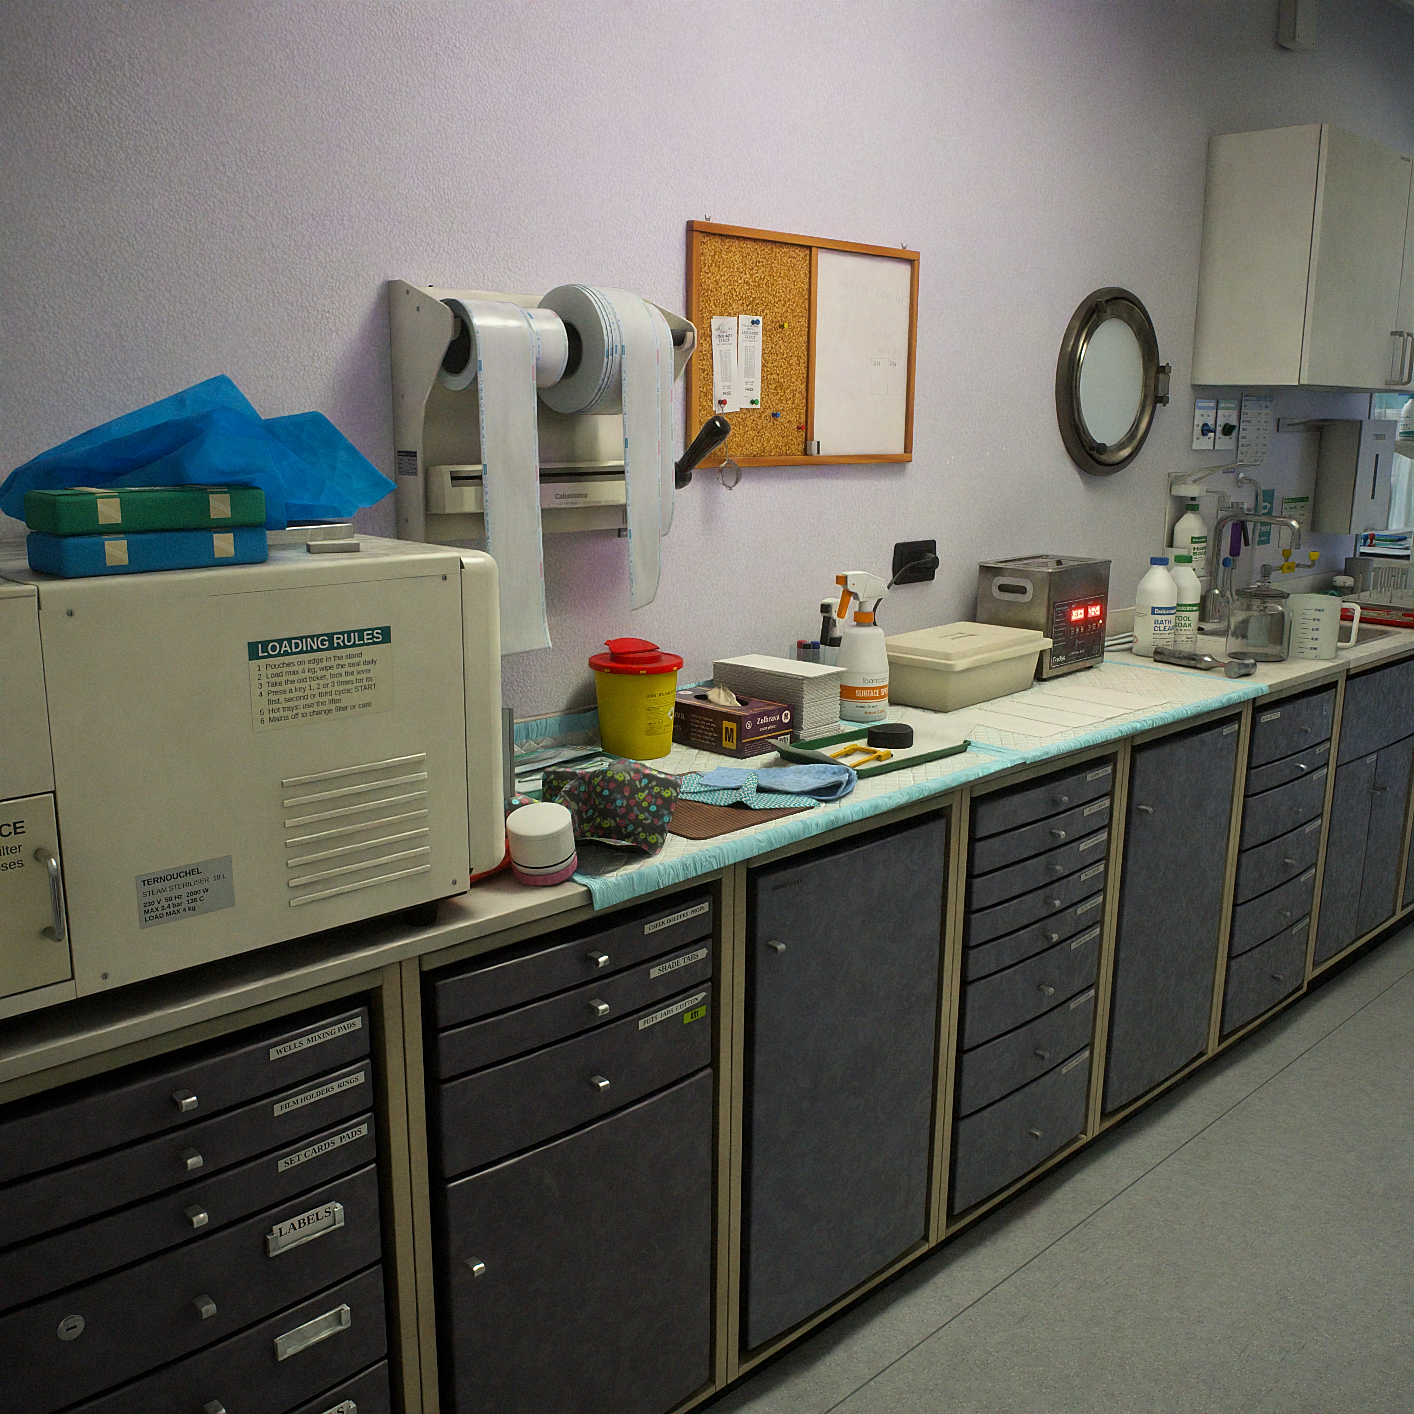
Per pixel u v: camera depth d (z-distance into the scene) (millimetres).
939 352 2746
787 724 2241
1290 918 3144
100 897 1195
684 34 2161
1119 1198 2574
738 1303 1947
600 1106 1670
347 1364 1471
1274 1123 2850
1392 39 4026
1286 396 3893
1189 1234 2460
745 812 1877
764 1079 1896
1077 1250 2412
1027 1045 2380
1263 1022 3296
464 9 1884
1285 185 3239
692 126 2204
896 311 2620
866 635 2418
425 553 1378
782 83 2326
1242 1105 2925
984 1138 2337
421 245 1900
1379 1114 2886
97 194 1591
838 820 1889
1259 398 3767
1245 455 3762
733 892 1798
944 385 2775
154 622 1189
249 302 1743
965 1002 2236
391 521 1941
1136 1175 2653
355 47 1783
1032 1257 2392
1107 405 3193
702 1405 2011
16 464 1580
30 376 1574
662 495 2015
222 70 1668
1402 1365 2111
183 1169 1292
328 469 1441
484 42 1915
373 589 1336
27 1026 1220
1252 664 2909
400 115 1845
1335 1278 2331
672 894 1753
